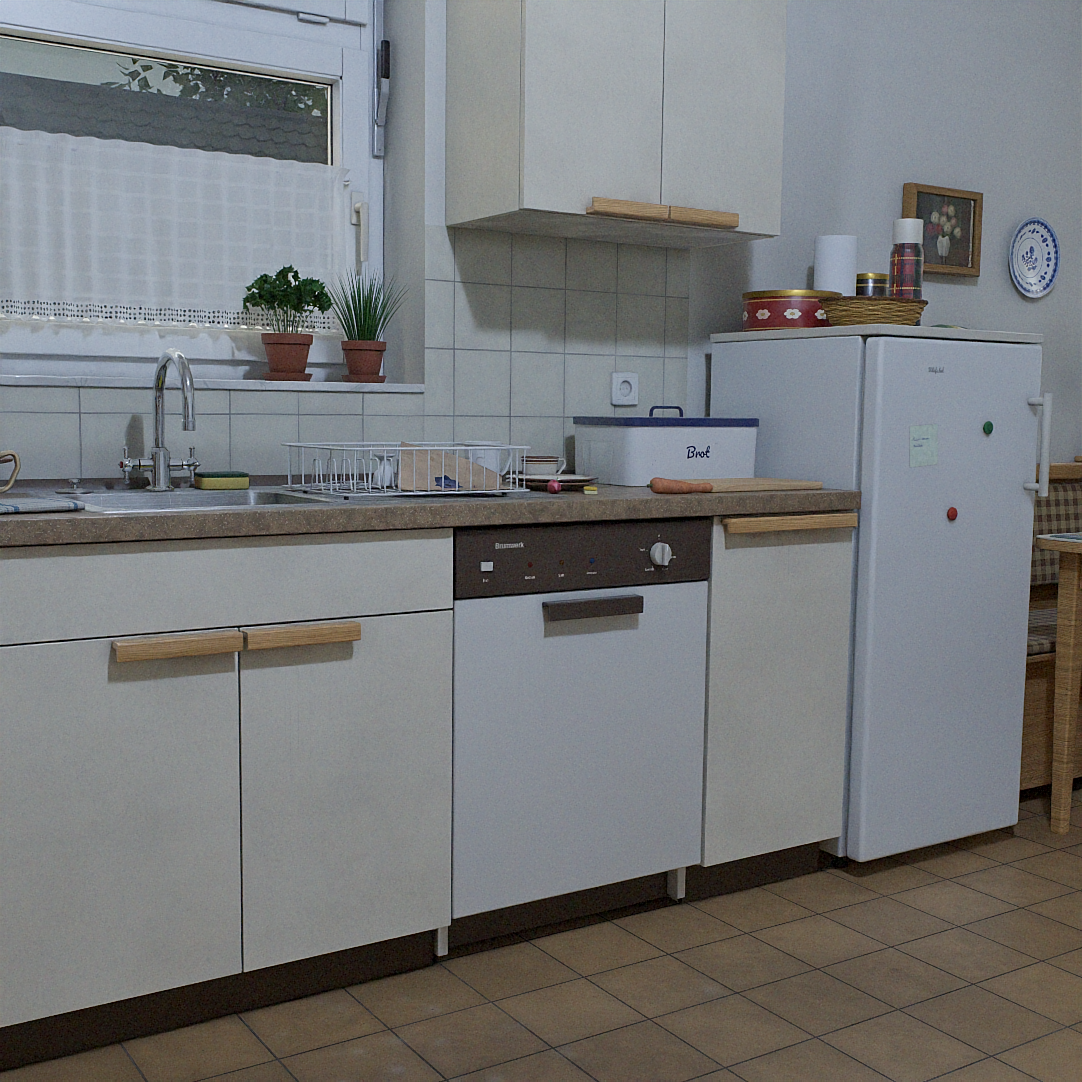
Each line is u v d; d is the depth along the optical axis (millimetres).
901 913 2808
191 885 2170
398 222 3041
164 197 2766
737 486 2801
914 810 3057
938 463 2989
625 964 2533
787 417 3108
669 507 2609
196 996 2267
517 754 2498
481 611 2425
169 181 2766
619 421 2947
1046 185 4062
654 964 2534
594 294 3197
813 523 2810
